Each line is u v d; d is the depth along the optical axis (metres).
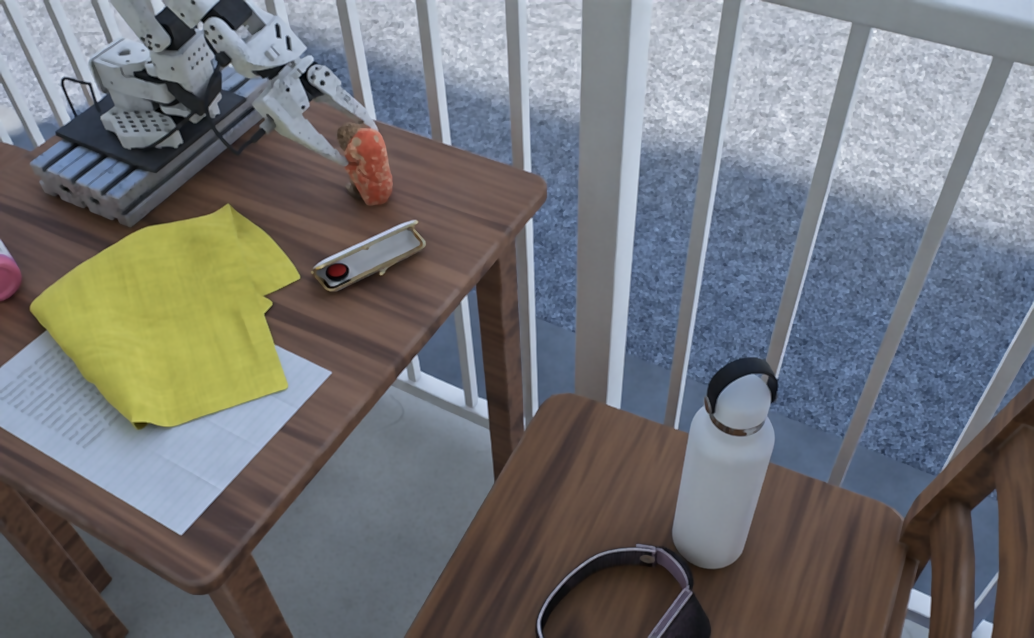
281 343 0.829
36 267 0.903
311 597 1.416
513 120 1.039
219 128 0.997
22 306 0.869
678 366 1.181
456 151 1.004
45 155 0.954
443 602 0.939
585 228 1.072
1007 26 0.693
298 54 0.878
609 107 0.936
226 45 0.834
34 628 1.396
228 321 0.845
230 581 0.759
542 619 0.896
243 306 0.854
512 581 0.951
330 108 1.063
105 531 0.709
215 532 0.706
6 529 1.109
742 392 0.790
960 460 0.868
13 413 0.786
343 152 1.008
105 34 1.326
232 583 0.763
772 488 1.015
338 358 0.816
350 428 0.779
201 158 0.988
